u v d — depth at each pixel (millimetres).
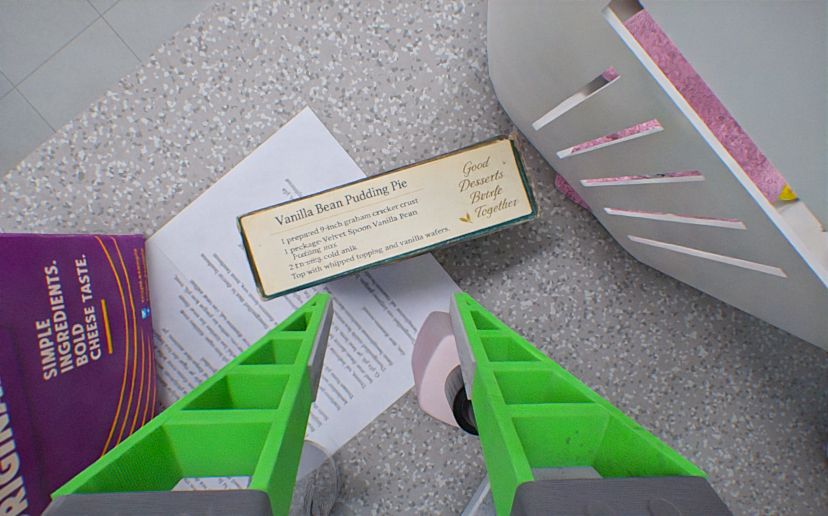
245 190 224
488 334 103
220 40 220
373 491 239
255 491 60
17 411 135
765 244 114
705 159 107
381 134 228
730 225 123
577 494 61
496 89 219
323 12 222
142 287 211
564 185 228
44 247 153
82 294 168
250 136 223
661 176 219
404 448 239
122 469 66
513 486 65
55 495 59
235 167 223
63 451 153
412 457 239
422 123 229
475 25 227
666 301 243
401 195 142
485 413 83
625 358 244
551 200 236
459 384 155
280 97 223
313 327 104
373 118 227
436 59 227
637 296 242
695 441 250
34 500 140
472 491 243
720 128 194
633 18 196
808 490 256
